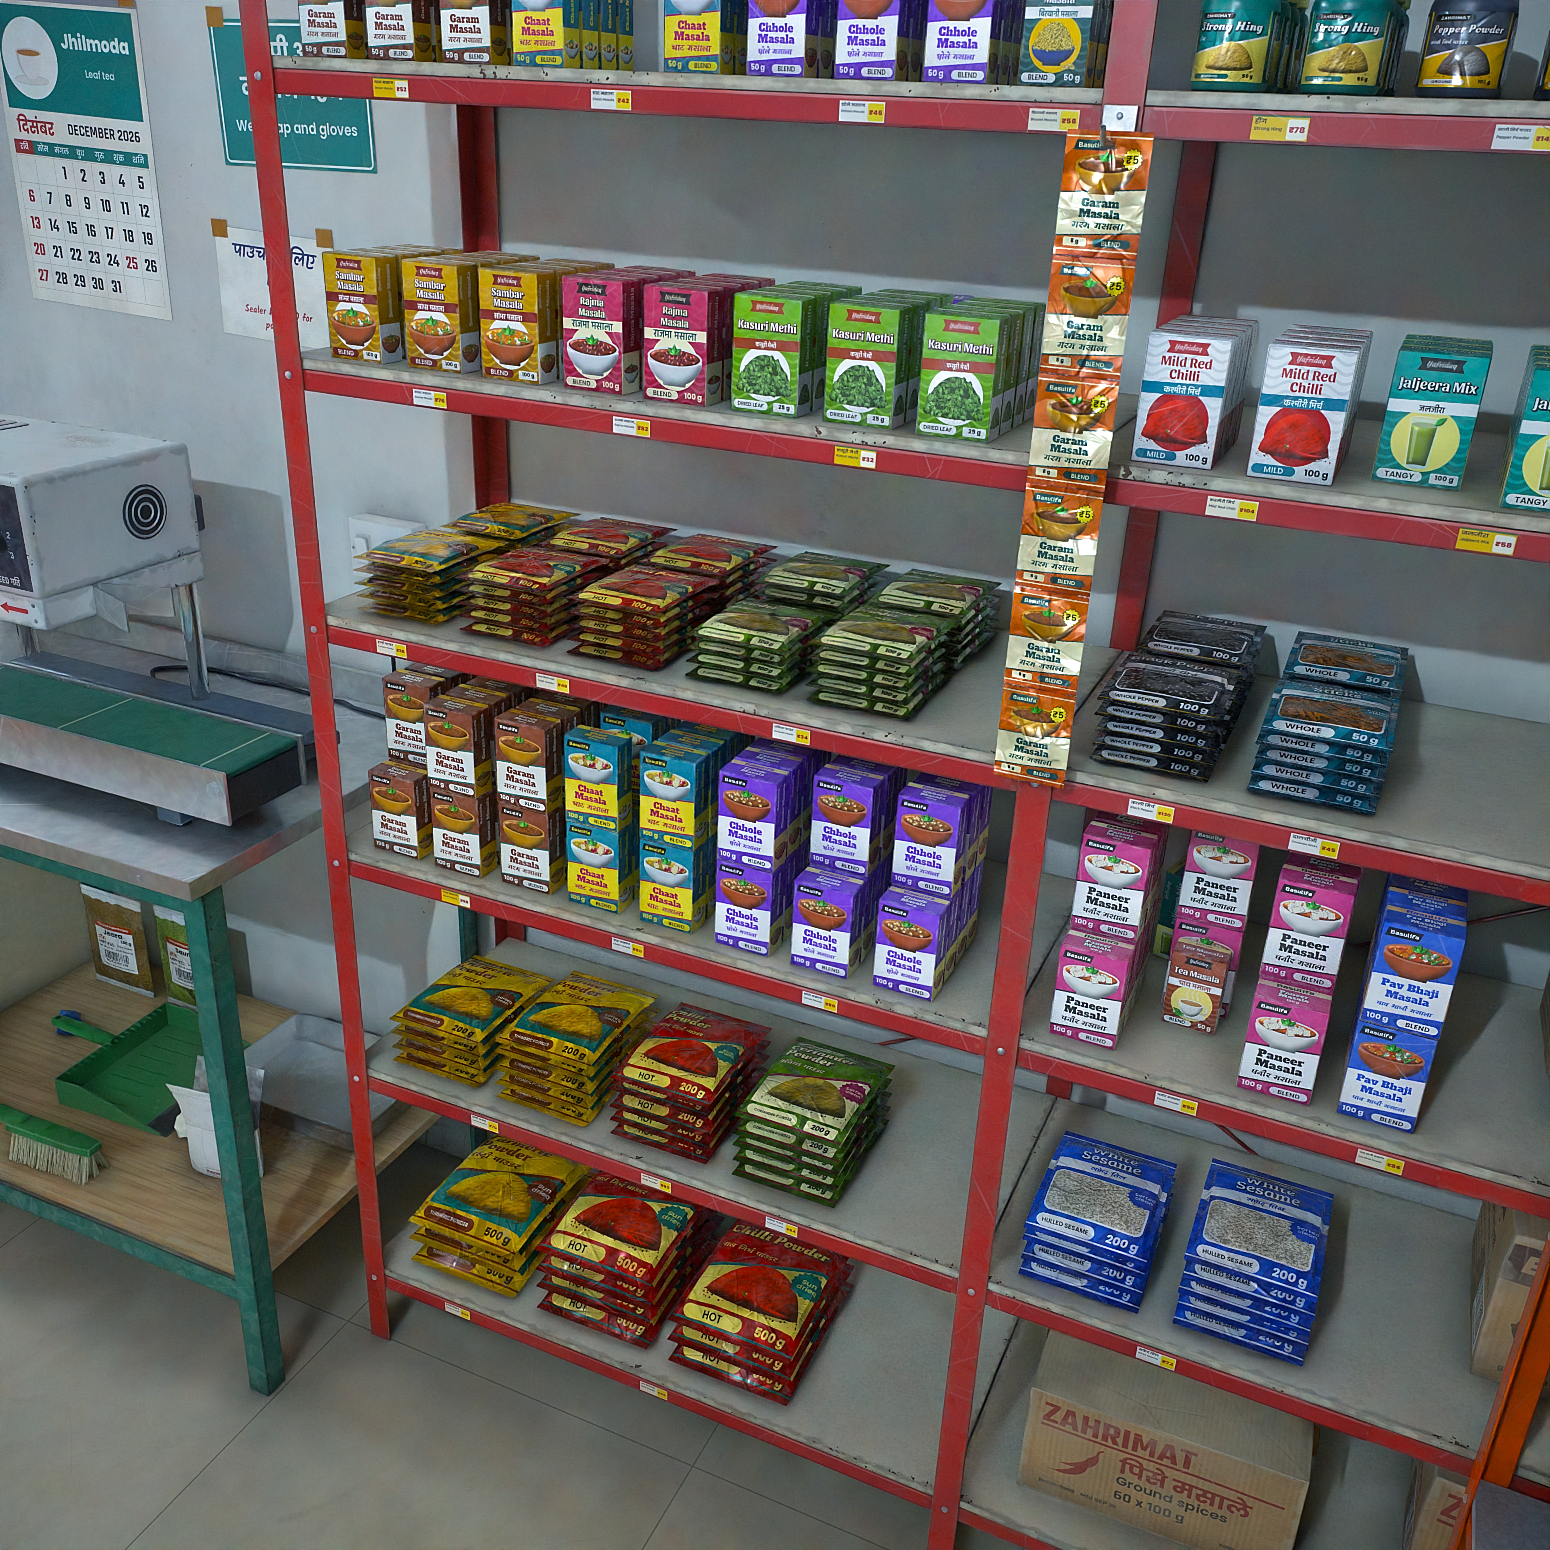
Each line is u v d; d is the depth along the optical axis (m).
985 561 1.806
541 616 1.669
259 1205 2.020
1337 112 1.139
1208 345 1.260
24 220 2.244
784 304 1.401
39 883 2.631
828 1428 1.951
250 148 2.029
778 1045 2.122
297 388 1.647
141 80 2.063
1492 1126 1.466
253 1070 2.198
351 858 1.893
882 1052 2.118
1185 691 1.419
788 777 1.630
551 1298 2.120
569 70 1.383
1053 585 1.333
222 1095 1.918
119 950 2.637
